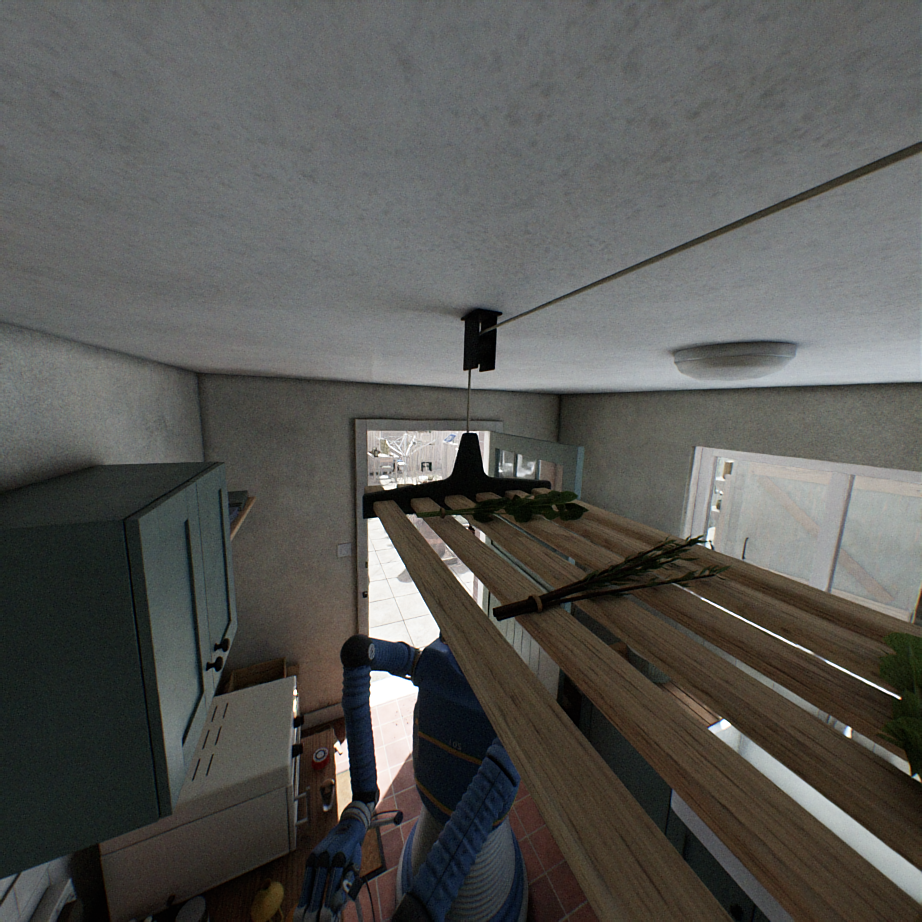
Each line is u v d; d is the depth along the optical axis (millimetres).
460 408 2410
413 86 143
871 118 151
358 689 1044
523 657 2150
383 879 1569
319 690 2292
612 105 149
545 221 243
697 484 1886
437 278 357
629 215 232
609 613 235
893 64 128
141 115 163
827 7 111
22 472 698
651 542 385
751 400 1556
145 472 863
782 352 607
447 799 1285
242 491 1794
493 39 124
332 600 2236
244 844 911
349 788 1925
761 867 109
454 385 2100
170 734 624
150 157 191
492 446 2445
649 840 110
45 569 501
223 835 884
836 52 125
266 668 2024
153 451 1261
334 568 2210
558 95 145
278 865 953
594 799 121
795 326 497
